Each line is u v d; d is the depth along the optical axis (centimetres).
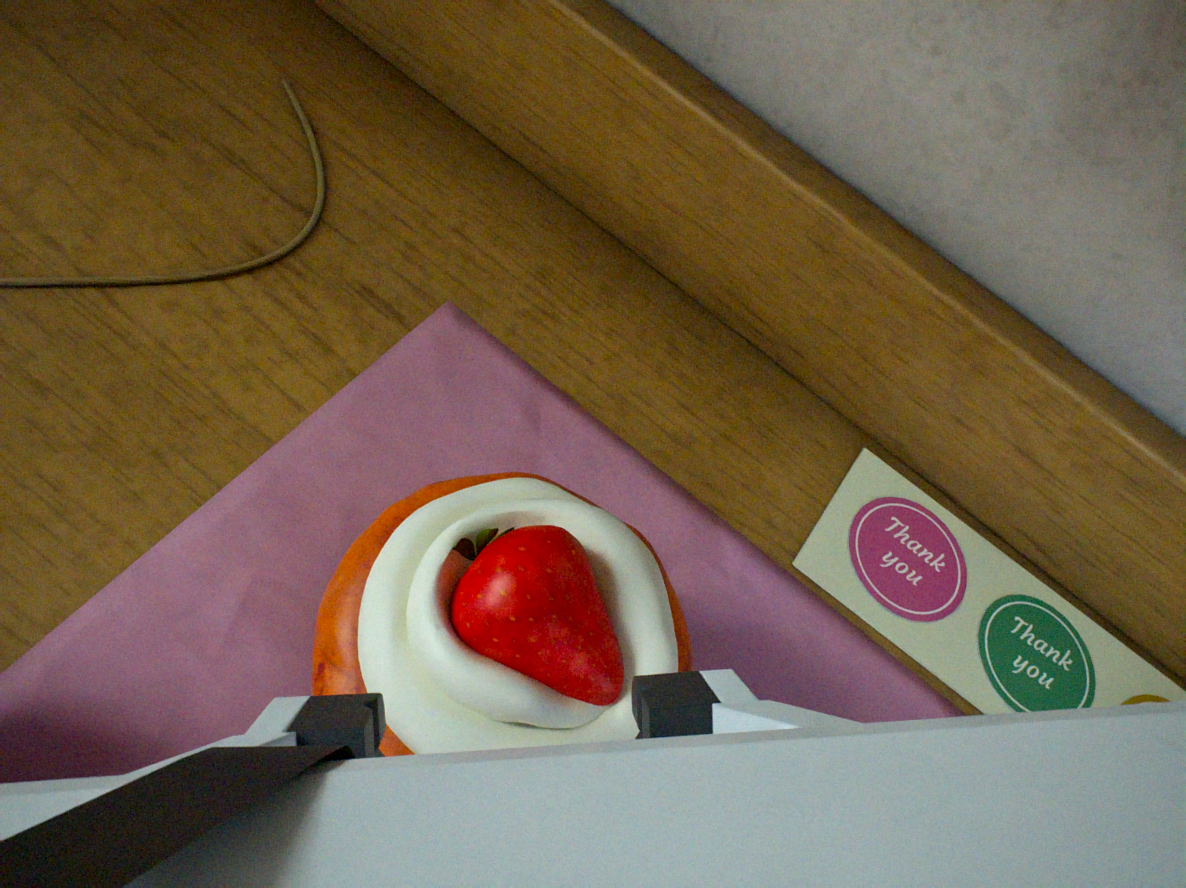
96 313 23.0
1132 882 5.4
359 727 11.0
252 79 28.0
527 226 28.5
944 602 26.2
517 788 7.0
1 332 22.1
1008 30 20.0
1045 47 19.8
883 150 23.6
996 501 27.1
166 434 22.1
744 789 6.8
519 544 15.1
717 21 23.9
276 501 22.1
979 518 27.9
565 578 15.0
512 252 27.8
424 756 7.8
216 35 28.4
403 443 23.8
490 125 29.1
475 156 29.2
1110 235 21.6
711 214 26.2
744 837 6.1
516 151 29.2
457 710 14.8
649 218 27.7
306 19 29.9
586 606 15.3
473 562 15.5
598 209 28.7
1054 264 22.9
